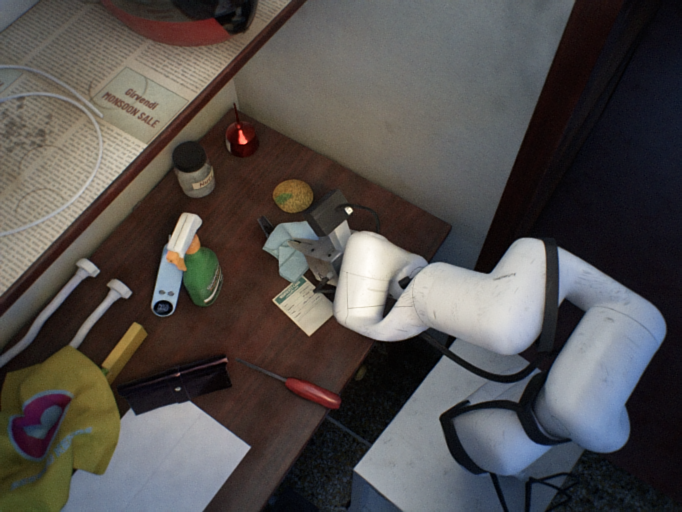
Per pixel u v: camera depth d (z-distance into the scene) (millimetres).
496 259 1402
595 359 719
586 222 2222
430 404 1306
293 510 1729
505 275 759
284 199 1333
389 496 1227
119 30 898
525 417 860
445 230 1313
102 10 917
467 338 784
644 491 1820
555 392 725
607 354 719
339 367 1184
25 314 1248
